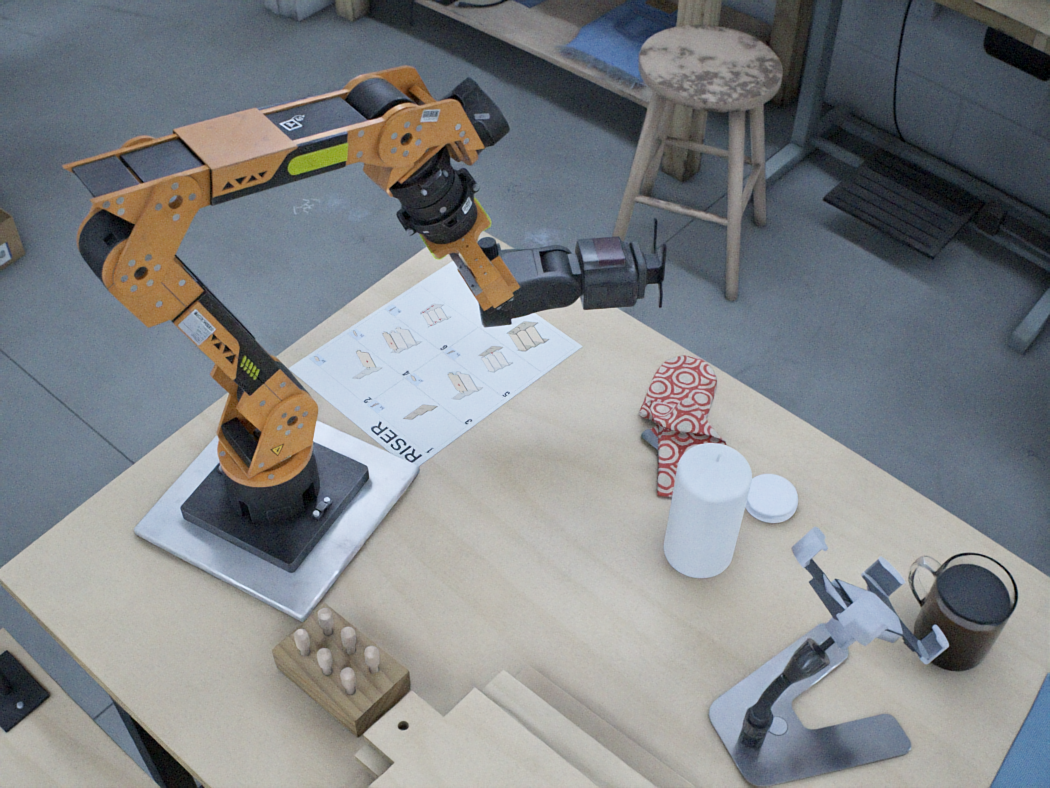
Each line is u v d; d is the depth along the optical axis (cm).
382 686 112.7
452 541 126.1
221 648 119.3
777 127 313.3
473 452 132.8
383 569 124.3
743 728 109.9
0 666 127.2
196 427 135.9
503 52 335.3
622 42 303.7
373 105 99.6
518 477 130.7
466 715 107.9
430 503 129.0
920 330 268.8
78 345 271.3
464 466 131.7
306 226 292.5
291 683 116.9
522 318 144.4
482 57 334.0
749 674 116.4
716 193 297.0
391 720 107.7
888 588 107.5
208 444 133.1
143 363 267.3
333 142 96.5
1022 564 122.8
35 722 123.9
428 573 123.9
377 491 128.7
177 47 342.8
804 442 132.8
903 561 123.4
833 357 264.0
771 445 132.6
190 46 342.7
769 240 286.6
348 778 111.1
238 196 94.6
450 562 124.6
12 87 335.1
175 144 93.6
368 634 119.9
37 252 290.9
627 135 311.3
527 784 103.9
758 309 272.9
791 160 299.7
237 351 106.1
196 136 94.0
